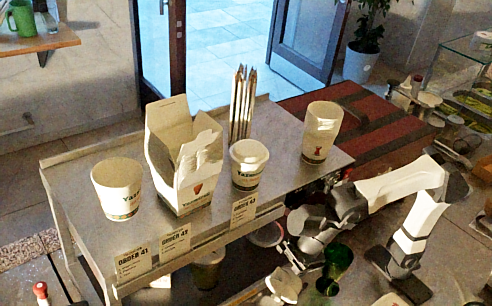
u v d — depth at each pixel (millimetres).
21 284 1118
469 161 1715
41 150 2881
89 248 775
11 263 1164
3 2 2267
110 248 779
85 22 2653
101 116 3101
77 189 887
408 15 4072
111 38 2810
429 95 1914
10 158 2793
